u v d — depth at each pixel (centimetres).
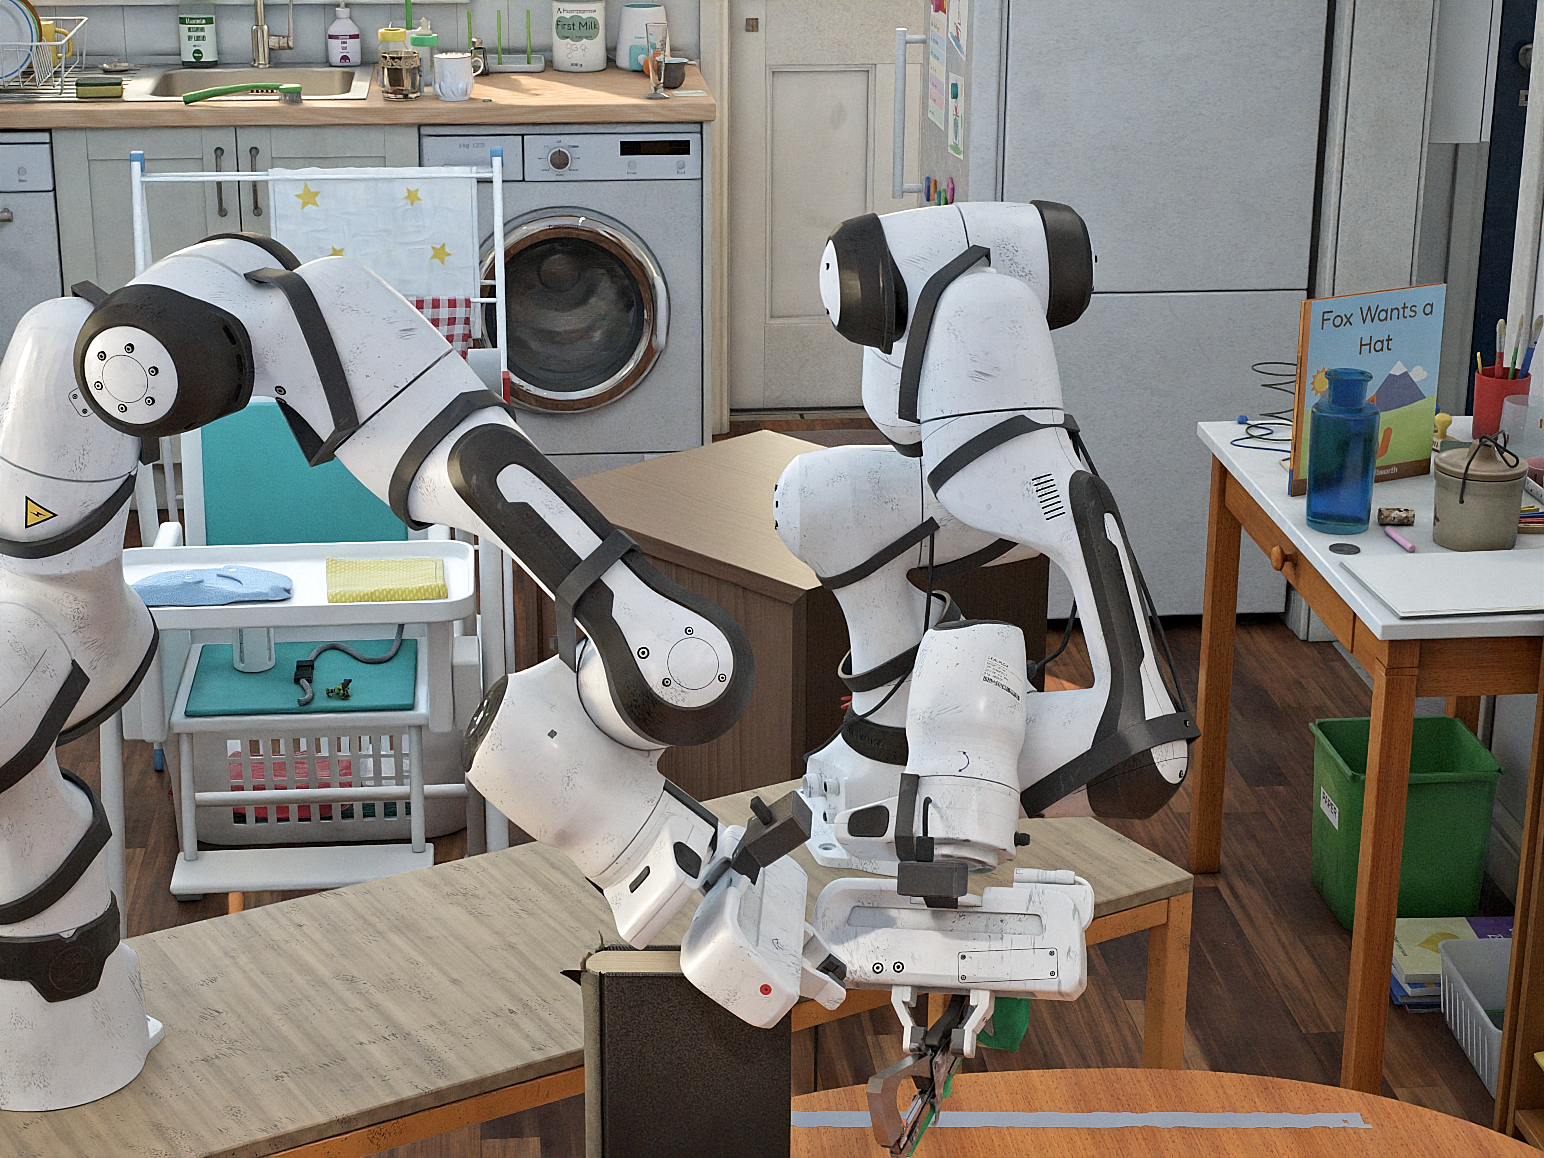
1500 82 559.1
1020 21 496.2
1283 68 503.8
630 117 581.9
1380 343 379.5
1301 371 374.3
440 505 185.0
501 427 184.5
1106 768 201.3
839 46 660.9
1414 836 409.7
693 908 245.6
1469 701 428.8
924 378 210.0
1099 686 203.6
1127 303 515.4
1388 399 383.1
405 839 444.4
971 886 250.2
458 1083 216.0
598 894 248.2
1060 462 206.8
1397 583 343.2
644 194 593.3
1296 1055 378.7
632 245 592.4
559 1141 356.0
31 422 192.5
